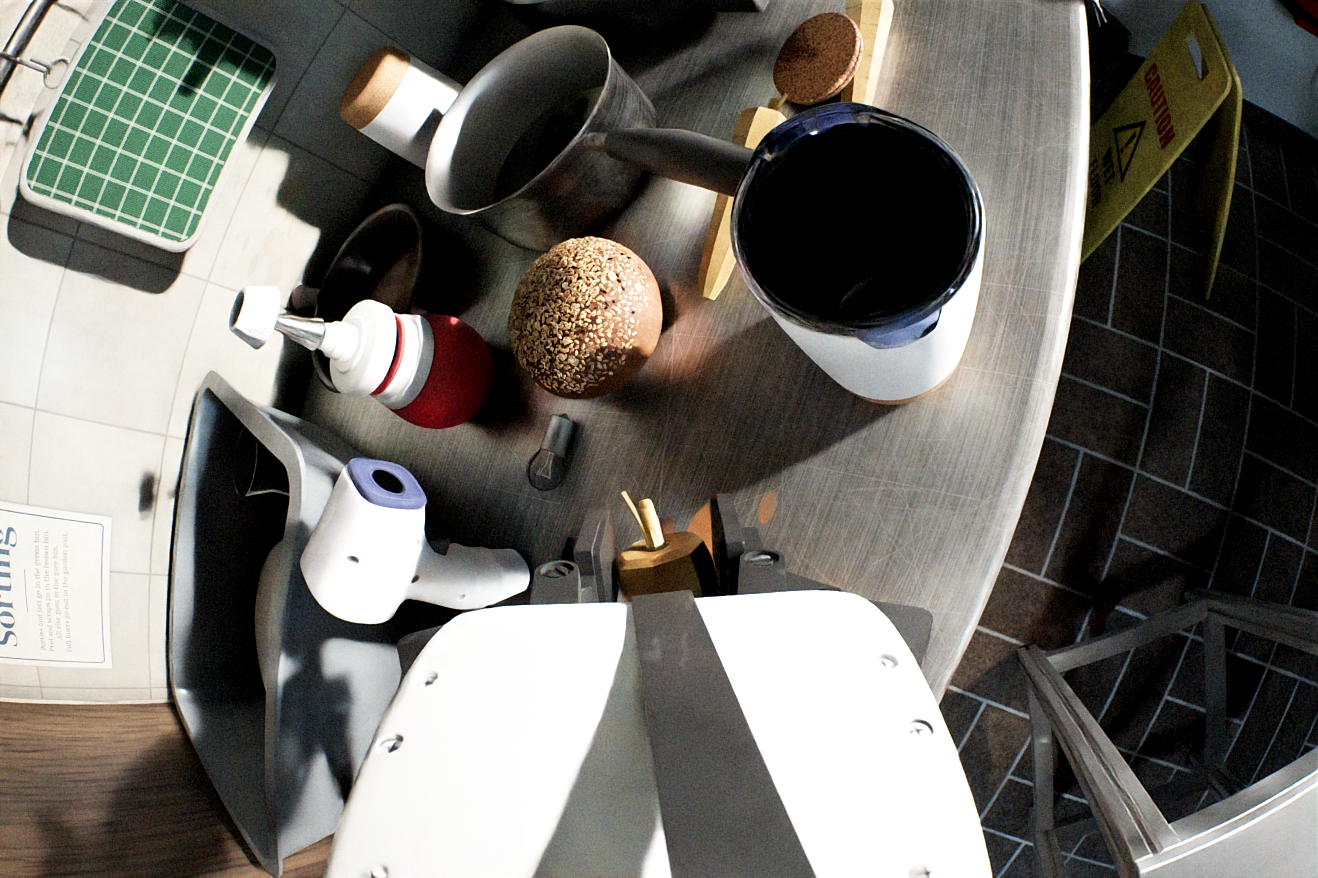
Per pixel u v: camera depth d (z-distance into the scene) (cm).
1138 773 70.8
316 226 46.3
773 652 9.4
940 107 26.3
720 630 10.3
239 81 29.0
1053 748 82.3
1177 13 58.4
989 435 23.5
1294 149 59.8
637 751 7.1
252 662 46.9
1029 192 23.5
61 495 29.1
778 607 11.1
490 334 39.0
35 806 15.8
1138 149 63.0
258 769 36.6
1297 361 63.6
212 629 42.6
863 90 26.8
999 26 24.6
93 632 32.8
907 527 24.8
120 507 35.2
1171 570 77.0
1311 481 59.5
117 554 35.3
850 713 7.6
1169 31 44.2
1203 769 56.2
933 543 24.1
